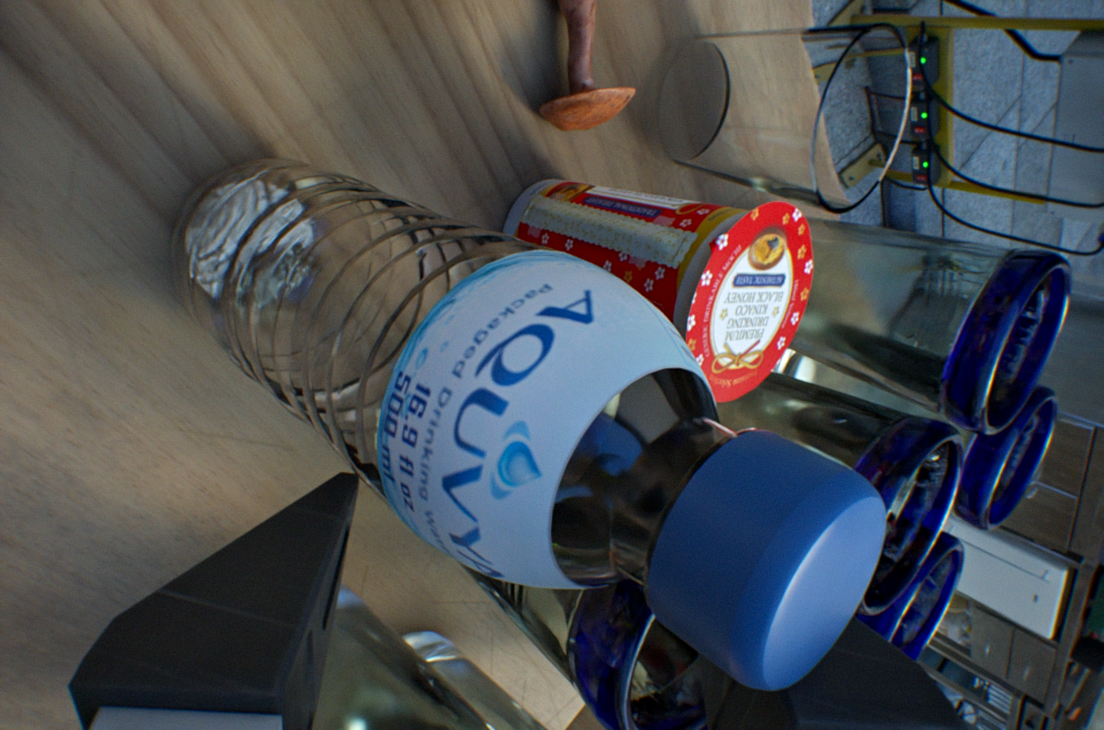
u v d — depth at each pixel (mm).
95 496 238
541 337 116
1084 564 2264
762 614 90
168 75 211
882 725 103
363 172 260
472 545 121
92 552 243
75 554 240
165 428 245
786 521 92
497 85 283
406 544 336
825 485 95
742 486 97
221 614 106
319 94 240
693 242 238
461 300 124
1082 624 2631
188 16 209
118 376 230
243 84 224
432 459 118
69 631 247
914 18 1770
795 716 102
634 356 116
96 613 251
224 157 228
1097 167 1648
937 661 4085
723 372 253
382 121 258
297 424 277
